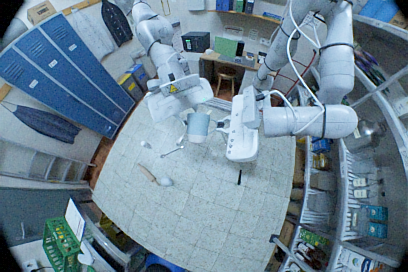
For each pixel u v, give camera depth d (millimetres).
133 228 444
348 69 74
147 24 140
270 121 186
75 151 929
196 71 1317
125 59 1303
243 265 356
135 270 397
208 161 635
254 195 543
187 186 575
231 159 220
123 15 746
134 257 549
